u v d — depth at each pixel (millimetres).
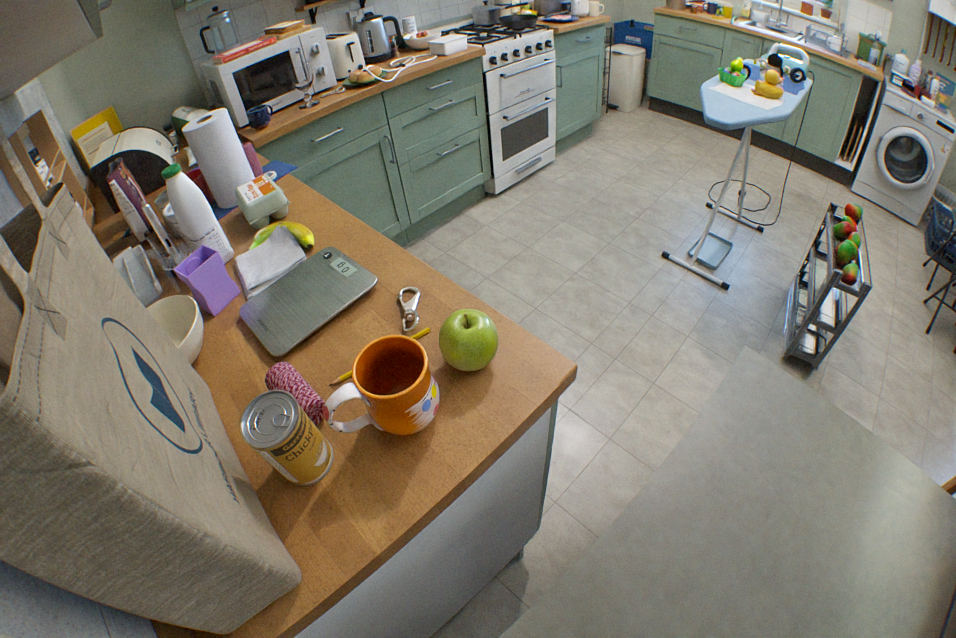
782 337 1606
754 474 479
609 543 455
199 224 741
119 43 1204
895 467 424
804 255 1942
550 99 2333
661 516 467
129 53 1259
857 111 2314
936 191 2061
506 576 1142
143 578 233
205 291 683
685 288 1872
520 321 1843
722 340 1643
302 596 389
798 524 418
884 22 1748
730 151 2780
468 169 2267
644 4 3213
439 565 603
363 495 472
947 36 1332
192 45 1436
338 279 721
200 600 293
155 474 246
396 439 522
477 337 531
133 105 1385
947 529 324
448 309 669
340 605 424
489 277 2056
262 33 1629
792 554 394
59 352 201
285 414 433
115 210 1130
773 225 2139
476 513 587
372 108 1667
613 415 1482
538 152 2582
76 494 172
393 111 1747
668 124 3143
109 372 266
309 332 641
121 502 197
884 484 414
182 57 1438
